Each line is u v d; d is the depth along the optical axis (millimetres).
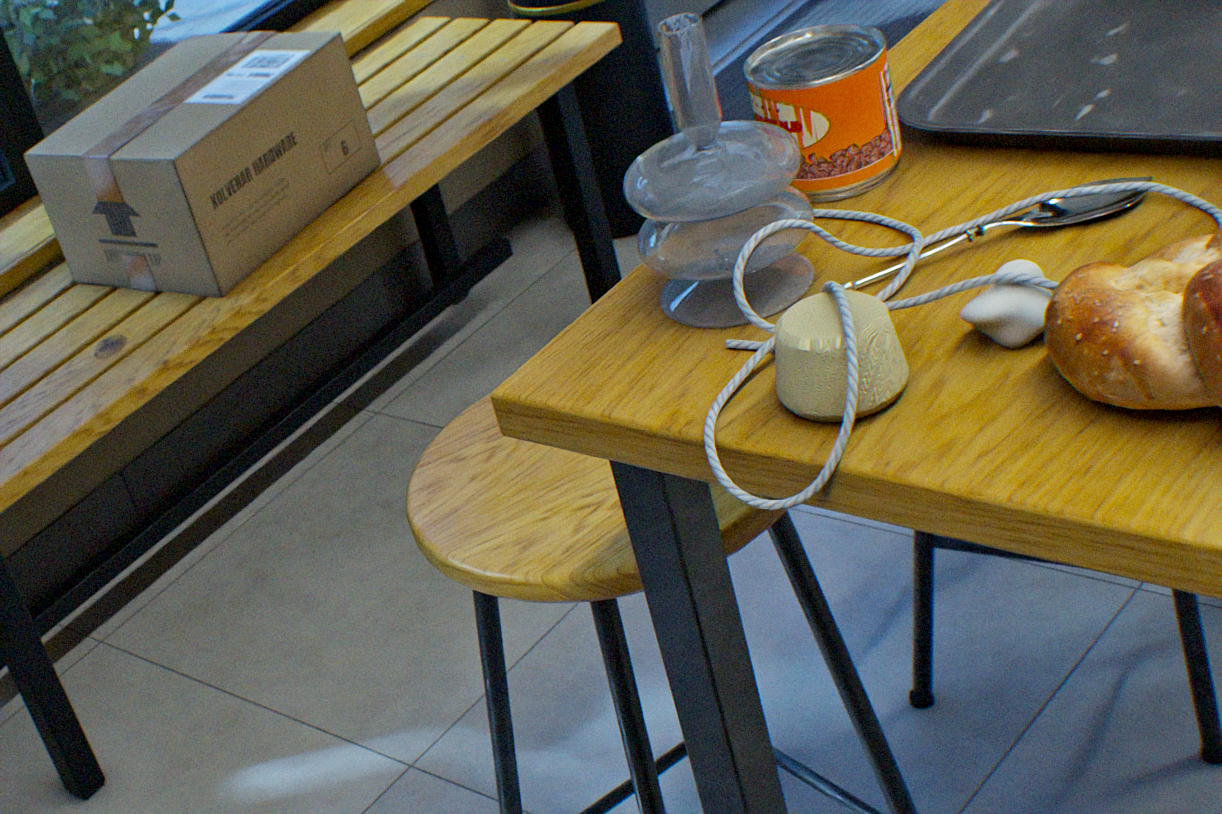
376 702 2524
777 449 1031
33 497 2920
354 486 2970
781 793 1339
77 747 2508
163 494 3083
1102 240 1102
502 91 2866
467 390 3102
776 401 1068
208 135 2523
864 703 1690
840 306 1017
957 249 1141
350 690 2561
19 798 2586
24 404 2500
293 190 2654
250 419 3179
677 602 1240
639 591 1493
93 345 2581
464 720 2442
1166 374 924
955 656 2269
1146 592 2260
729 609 1257
